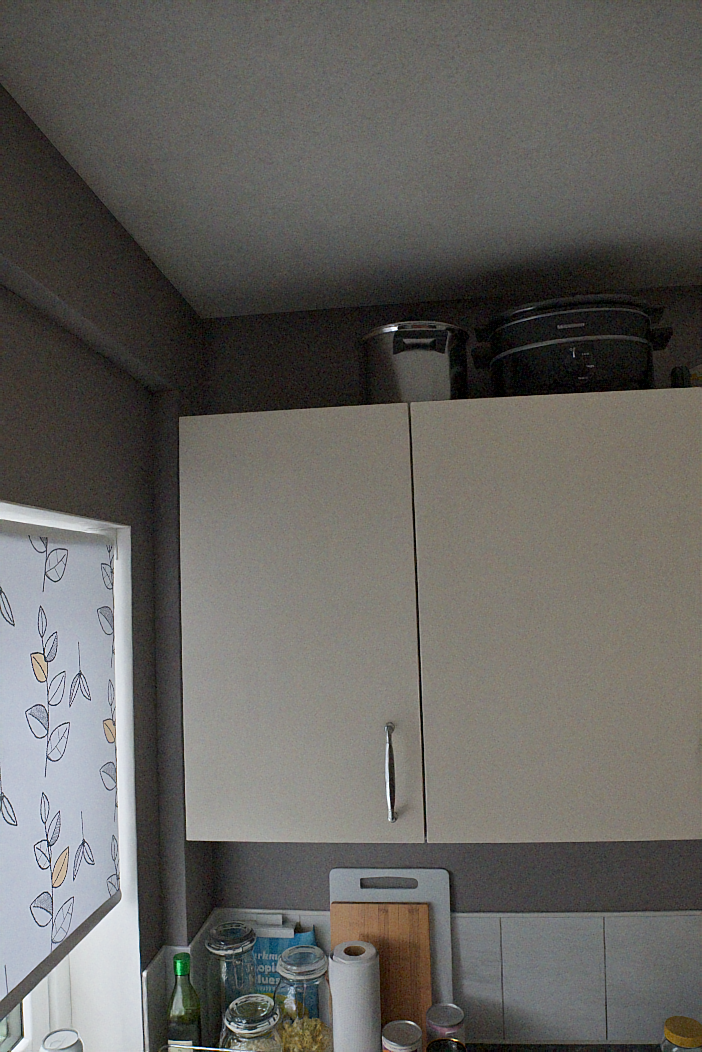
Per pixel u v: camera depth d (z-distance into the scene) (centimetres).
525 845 140.4
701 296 144.9
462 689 113.1
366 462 117.7
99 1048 119.6
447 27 74.8
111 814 118.4
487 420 116.0
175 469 137.0
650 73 82.2
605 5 71.8
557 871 139.3
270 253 127.1
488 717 112.3
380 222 117.3
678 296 145.5
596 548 112.4
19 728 93.5
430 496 116.1
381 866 143.3
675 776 108.3
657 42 77.1
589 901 138.2
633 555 111.7
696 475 111.5
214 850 147.4
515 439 115.2
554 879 139.3
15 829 91.0
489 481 115.2
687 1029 119.1
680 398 112.7
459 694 113.1
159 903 130.2
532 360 121.9
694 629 109.8
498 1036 137.3
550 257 131.8
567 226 120.0
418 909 138.7
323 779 114.5
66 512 103.4
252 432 120.3
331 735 114.9
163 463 137.4
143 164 98.3
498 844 141.0
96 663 116.4
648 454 112.6
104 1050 119.5
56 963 97.5
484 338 136.3
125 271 115.4
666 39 76.6
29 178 86.2
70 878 104.1
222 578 118.9
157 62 78.5
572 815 109.6
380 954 137.8
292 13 72.3
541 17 73.5
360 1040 126.1
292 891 144.9
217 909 145.5
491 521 114.7
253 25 73.7
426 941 137.3
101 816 115.0
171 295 137.2
